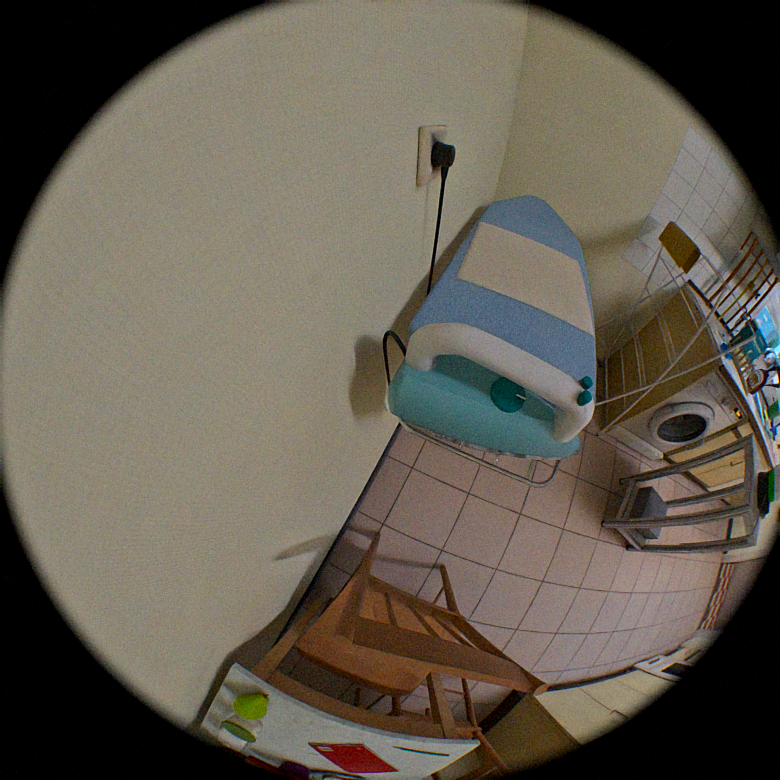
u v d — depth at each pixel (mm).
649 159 271
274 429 208
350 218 171
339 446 420
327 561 843
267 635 439
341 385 318
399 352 538
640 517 676
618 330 1087
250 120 51
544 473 1045
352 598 311
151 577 77
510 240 486
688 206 276
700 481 750
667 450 880
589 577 753
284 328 168
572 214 757
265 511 242
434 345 210
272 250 121
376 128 121
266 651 506
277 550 318
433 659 164
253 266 114
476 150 353
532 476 1045
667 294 685
